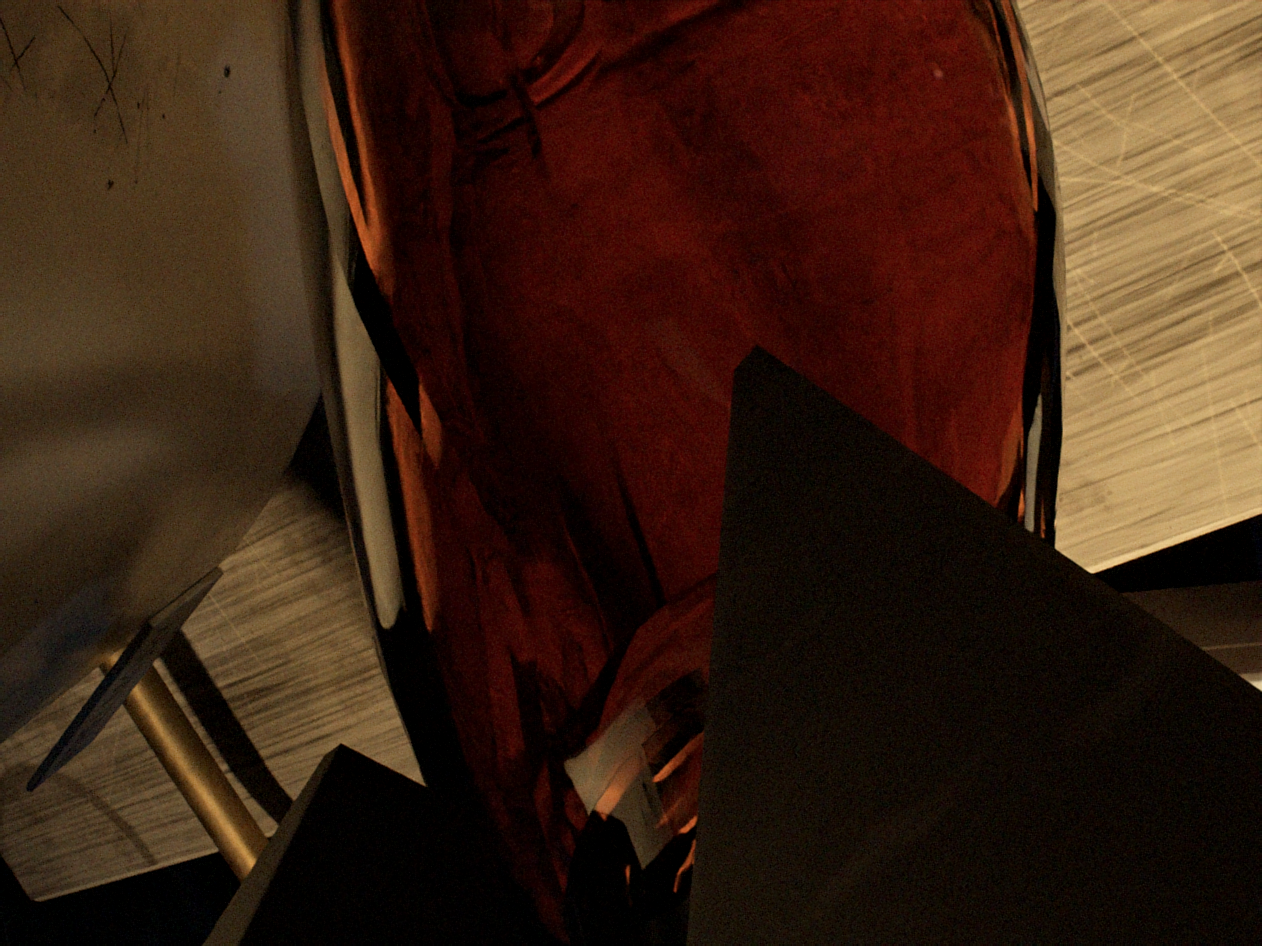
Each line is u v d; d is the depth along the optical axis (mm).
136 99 275
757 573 58
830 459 60
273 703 514
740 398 75
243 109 301
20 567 287
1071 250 356
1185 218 343
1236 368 350
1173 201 343
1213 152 336
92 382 284
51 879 613
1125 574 1298
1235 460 358
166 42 279
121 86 271
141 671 357
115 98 271
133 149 277
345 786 89
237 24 295
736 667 54
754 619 56
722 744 51
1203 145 336
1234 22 324
